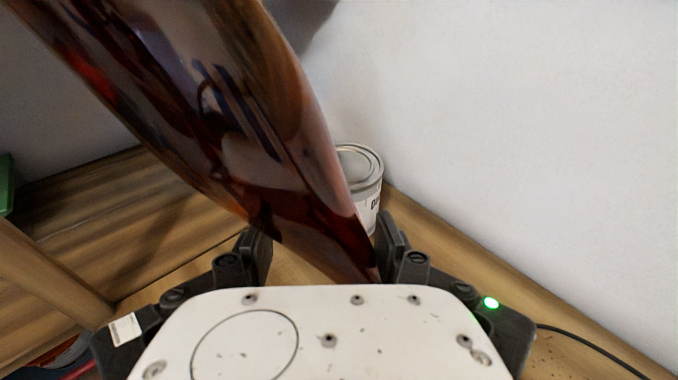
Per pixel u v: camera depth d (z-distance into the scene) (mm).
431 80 371
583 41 243
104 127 584
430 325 83
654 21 209
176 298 107
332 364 68
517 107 307
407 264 123
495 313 108
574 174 295
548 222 340
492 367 72
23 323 355
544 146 305
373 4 384
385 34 391
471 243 435
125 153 615
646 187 256
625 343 330
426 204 490
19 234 259
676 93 217
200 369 68
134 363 86
